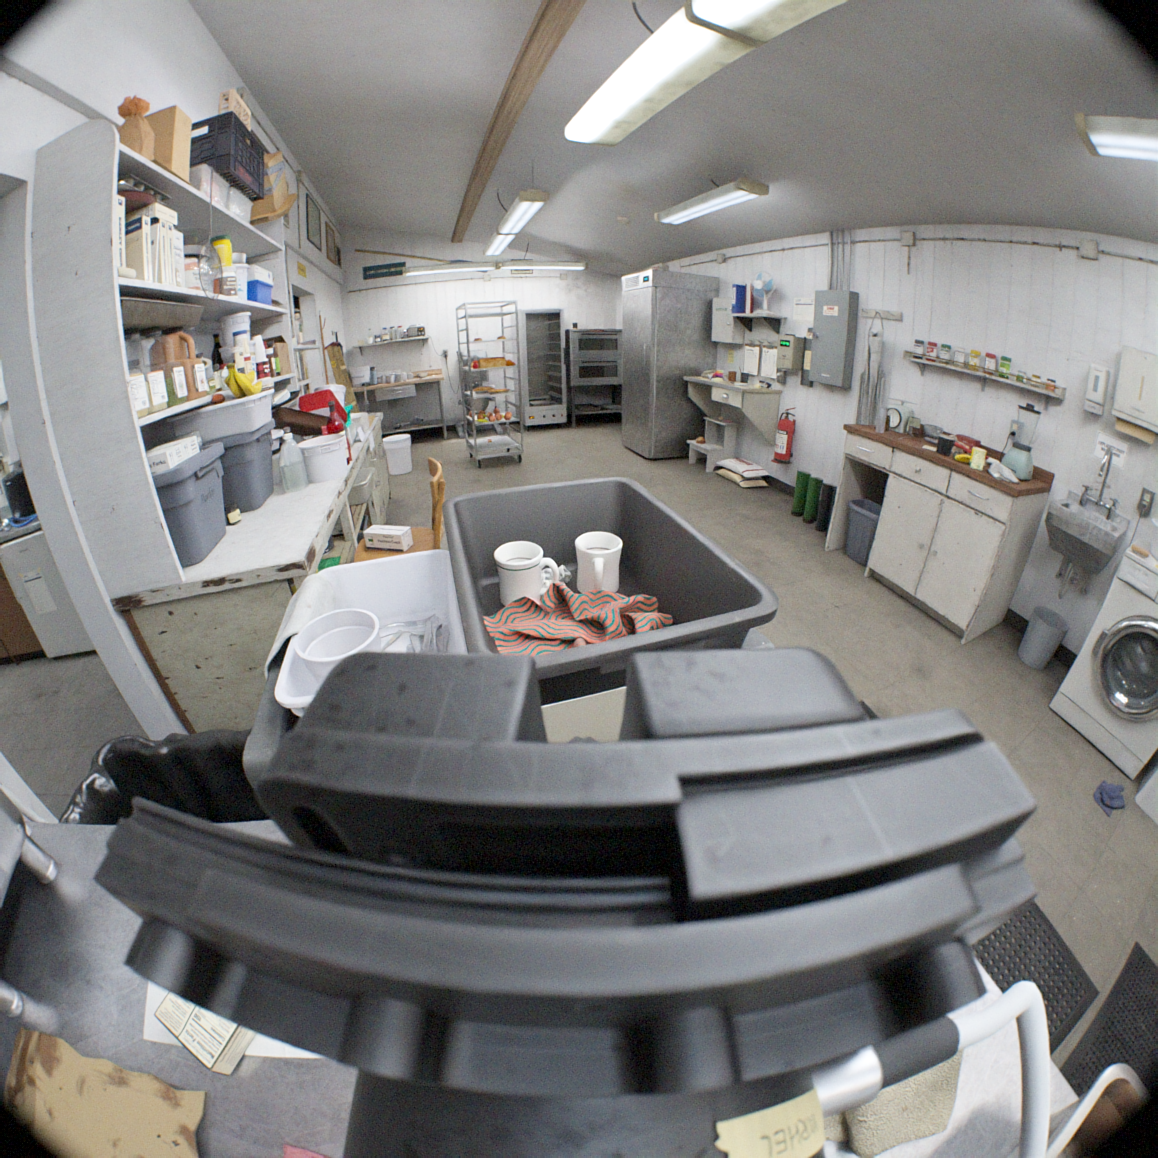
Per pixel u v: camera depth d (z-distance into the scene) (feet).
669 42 2.752
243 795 2.384
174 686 3.867
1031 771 3.854
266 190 5.012
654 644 1.587
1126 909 1.751
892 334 8.038
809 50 2.968
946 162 3.926
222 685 4.068
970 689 5.364
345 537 6.660
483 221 14.584
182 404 3.520
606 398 23.555
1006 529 5.258
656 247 14.405
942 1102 0.446
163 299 3.187
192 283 3.552
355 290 17.300
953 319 6.456
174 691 3.890
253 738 1.532
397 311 18.441
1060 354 4.534
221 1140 0.382
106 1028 0.516
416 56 4.369
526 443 18.706
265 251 6.181
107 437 2.625
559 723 1.566
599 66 4.572
